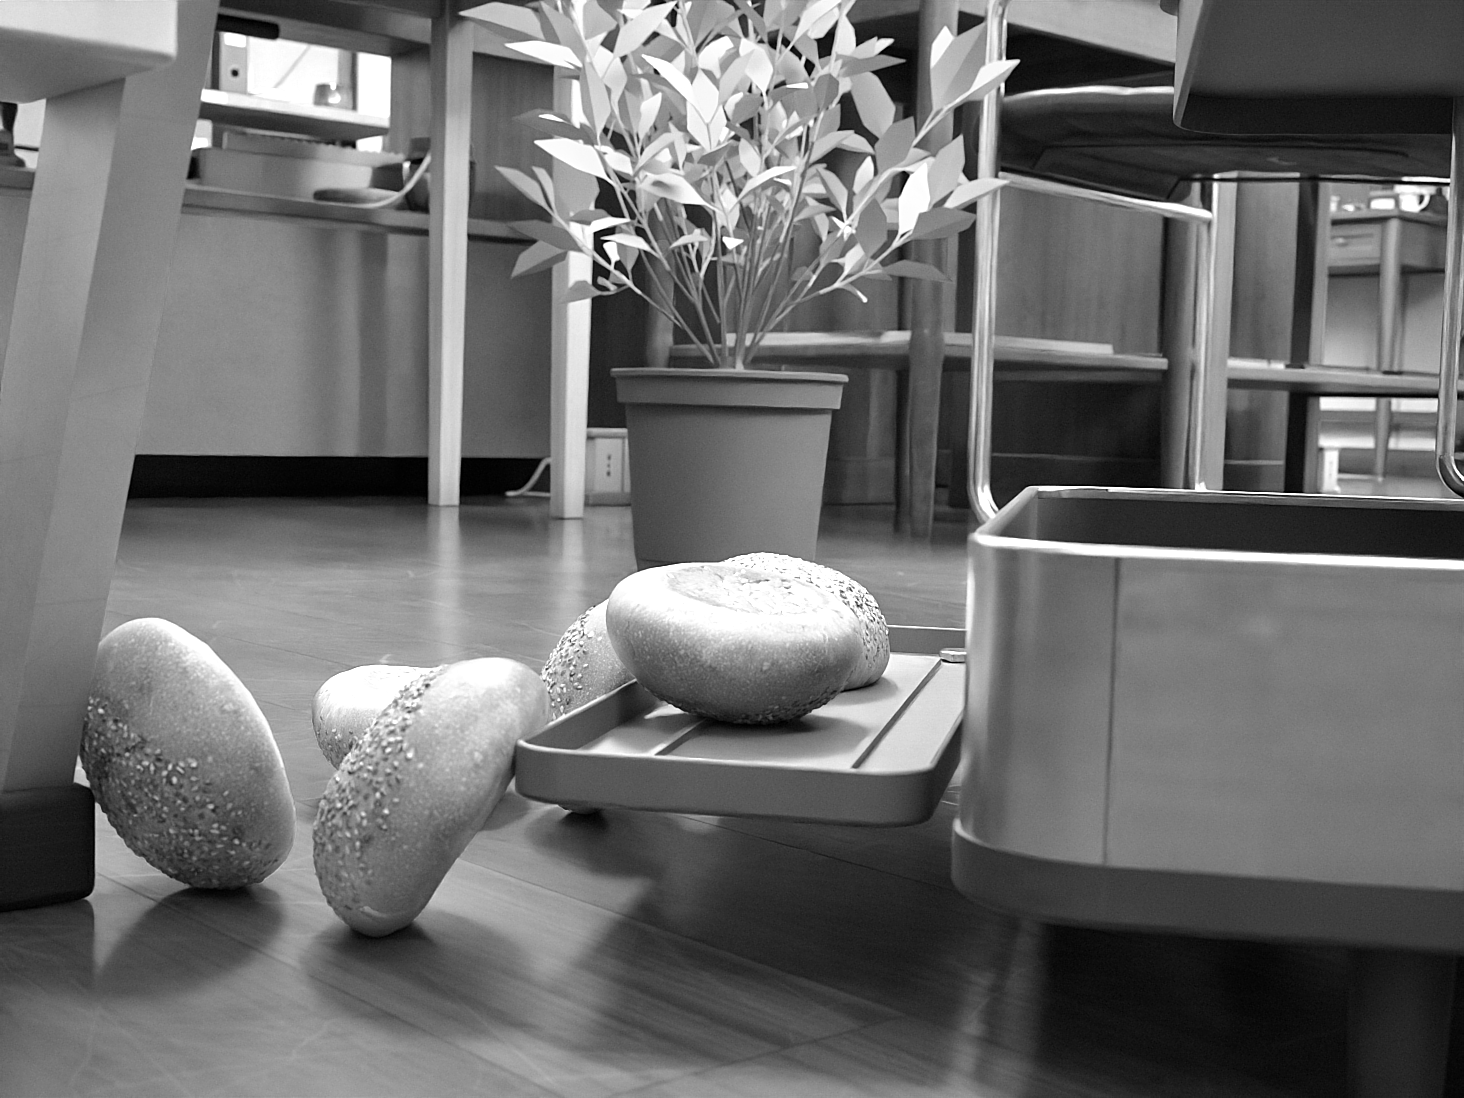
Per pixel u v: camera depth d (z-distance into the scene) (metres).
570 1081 0.368
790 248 2.664
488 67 2.863
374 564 1.542
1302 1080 0.380
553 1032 0.397
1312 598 0.335
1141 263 3.290
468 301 2.649
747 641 0.510
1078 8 2.226
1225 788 0.341
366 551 1.676
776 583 0.561
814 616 0.532
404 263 2.576
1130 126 1.888
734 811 0.427
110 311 0.435
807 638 0.519
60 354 0.443
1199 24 0.475
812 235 2.750
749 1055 0.386
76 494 0.451
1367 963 0.357
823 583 0.615
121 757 0.474
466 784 0.439
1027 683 0.350
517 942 0.463
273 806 0.479
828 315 2.783
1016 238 3.067
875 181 1.529
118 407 0.447
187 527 1.922
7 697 0.473
